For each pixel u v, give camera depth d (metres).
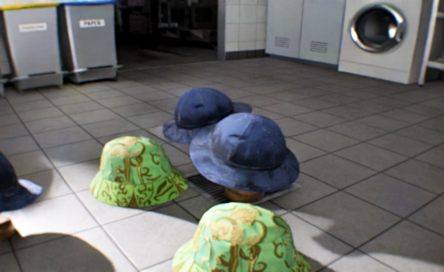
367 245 0.767
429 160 1.204
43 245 0.754
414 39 2.249
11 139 1.367
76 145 1.313
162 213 0.893
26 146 1.299
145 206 0.916
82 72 2.242
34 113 1.702
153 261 0.719
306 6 2.896
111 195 0.927
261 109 1.776
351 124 1.571
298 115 1.688
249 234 0.588
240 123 0.829
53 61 2.104
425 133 1.472
